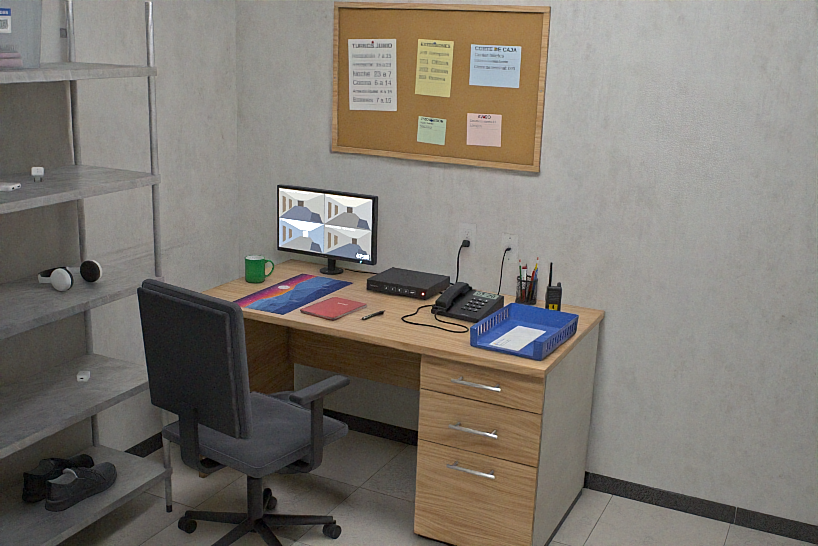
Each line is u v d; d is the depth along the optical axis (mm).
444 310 3242
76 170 3021
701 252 3210
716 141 3103
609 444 3533
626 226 3310
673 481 3450
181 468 3652
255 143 3955
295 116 3833
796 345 3136
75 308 2746
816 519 3238
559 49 3272
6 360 3032
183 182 3716
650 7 3099
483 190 3529
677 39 3084
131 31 3325
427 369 3005
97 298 2824
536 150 3376
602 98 3244
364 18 3575
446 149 3546
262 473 2728
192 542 3133
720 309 3225
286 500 3438
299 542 3162
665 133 3173
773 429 3236
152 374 2829
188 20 3594
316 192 3668
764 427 3249
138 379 3107
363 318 3180
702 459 3379
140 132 3448
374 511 3383
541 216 3447
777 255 3097
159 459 3720
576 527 3319
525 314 3209
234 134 3973
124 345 3543
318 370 4080
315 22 3690
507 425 2919
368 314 3249
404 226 3719
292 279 3655
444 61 3466
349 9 3595
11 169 2936
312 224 3710
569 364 3075
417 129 3582
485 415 2946
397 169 3675
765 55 2972
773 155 3031
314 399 2743
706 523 3373
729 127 3074
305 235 3738
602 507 3467
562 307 3414
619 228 3323
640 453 3484
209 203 3889
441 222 3640
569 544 3206
